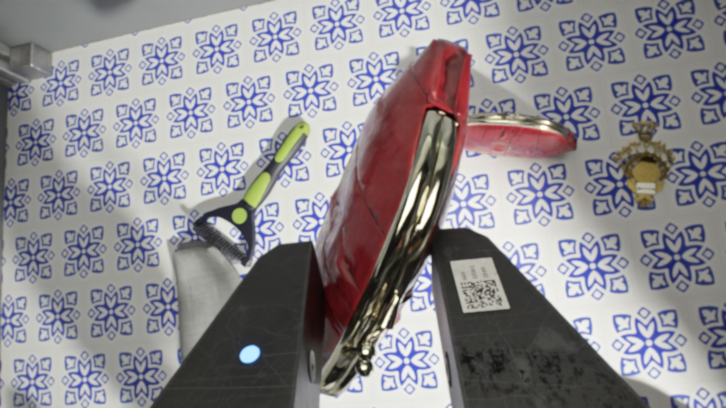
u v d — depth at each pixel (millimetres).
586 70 510
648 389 454
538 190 502
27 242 628
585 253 484
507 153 481
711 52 486
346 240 134
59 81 656
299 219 553
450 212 518
